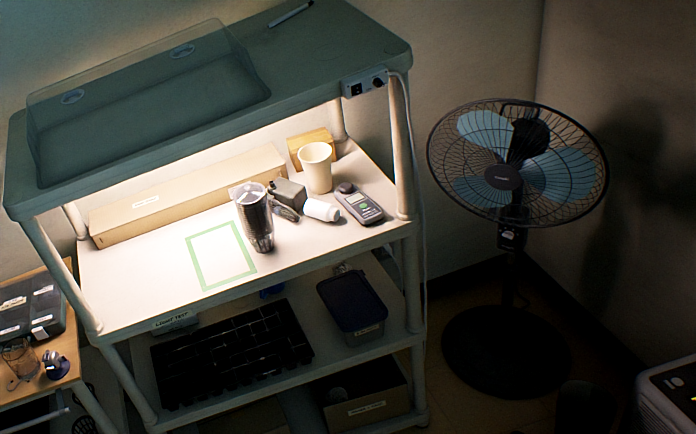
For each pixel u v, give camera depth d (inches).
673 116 55.38
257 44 54.03
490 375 80.84
